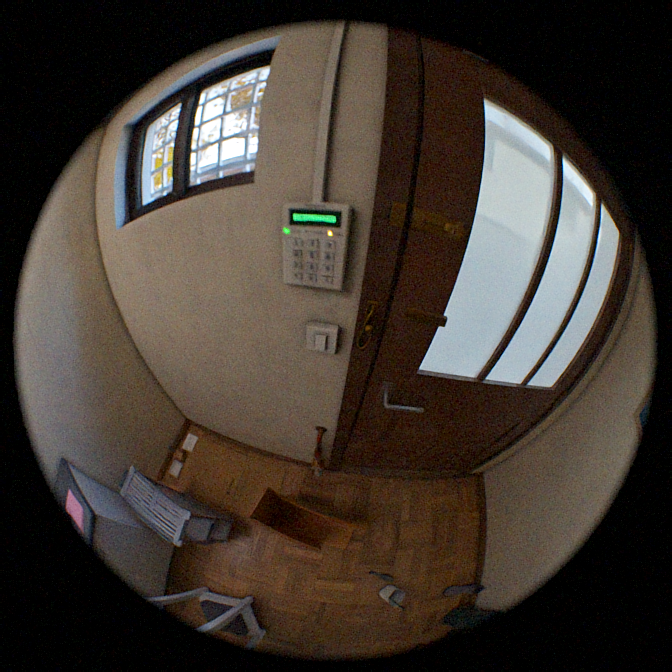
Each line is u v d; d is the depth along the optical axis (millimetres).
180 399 1060
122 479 402
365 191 285
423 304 402
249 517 570
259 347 572
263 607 310
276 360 593
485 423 668
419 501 1046
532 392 498
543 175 142
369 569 654
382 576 580
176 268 440
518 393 513
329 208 296
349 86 139
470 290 375
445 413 629
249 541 745
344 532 874
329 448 970
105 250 408
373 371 551
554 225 197
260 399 766
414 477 1186
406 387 571
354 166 258
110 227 339
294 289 435
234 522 831
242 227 356
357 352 500
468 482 1109
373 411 669
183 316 555
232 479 1076
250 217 341
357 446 897
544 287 304
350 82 131
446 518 903
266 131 217
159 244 393
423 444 819
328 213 301
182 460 1050
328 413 732
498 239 288
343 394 618
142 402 848
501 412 590
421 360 497
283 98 163
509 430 688
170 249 402
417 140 200
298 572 617
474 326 426
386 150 220
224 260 411
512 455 865
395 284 397
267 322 507
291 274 387
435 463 984
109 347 591
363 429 772
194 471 1039
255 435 1075
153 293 515
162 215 335
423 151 213
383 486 1158
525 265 296
